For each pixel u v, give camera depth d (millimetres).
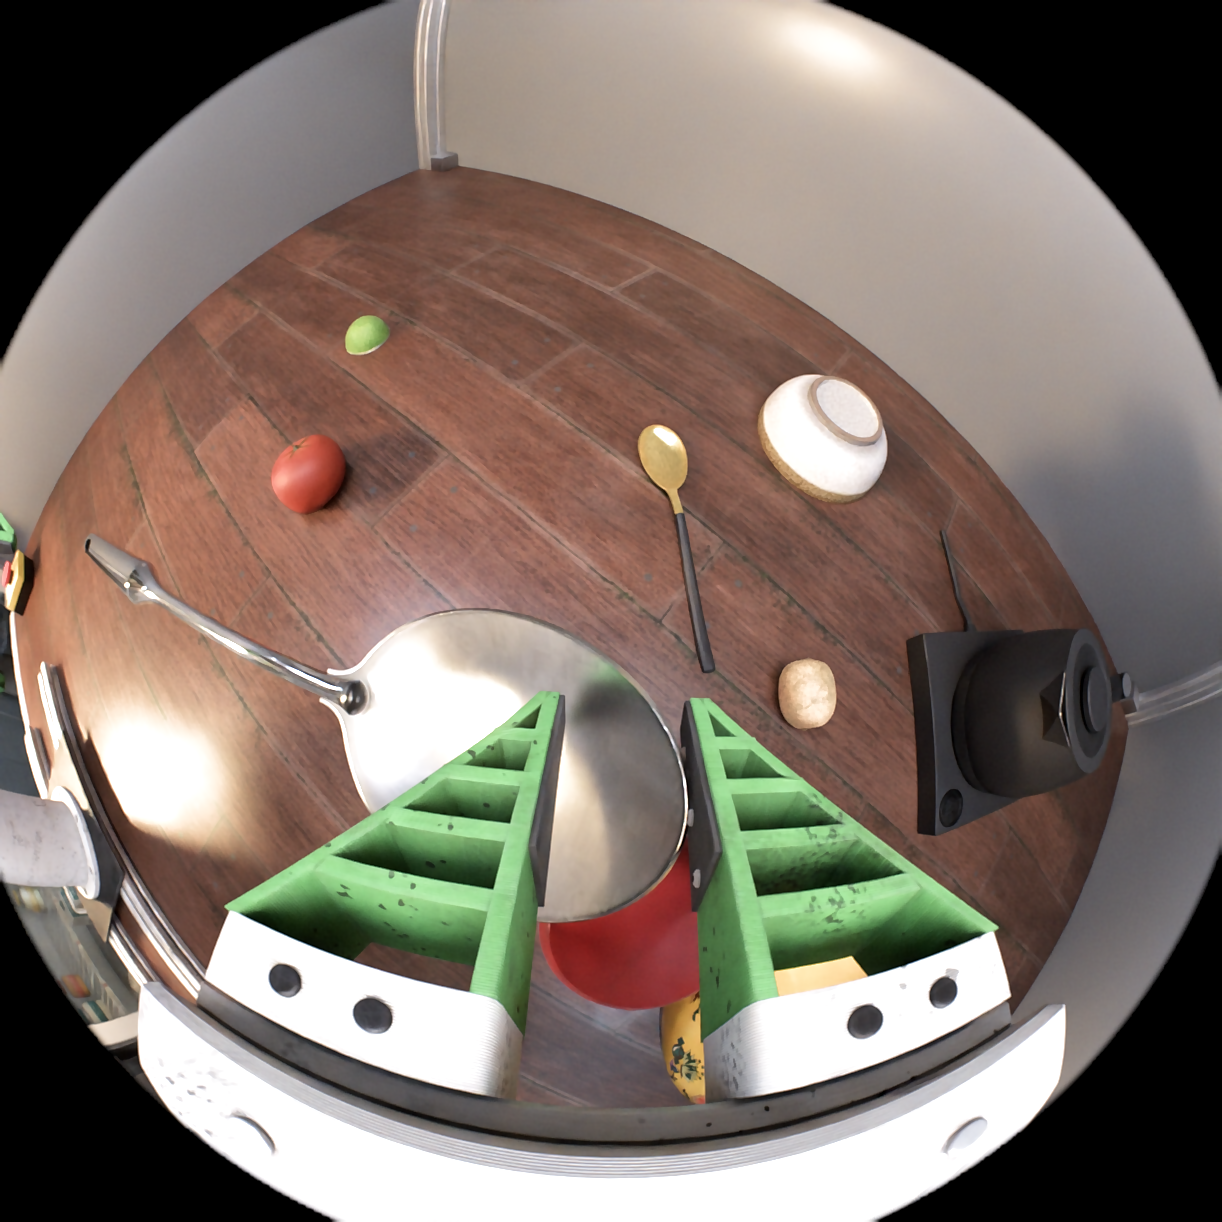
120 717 267
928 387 444
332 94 217
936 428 448
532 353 404
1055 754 209
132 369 367
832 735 338
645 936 104
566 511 362
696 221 465
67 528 298
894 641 365
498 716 112
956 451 444
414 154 496
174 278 320
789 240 411
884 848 54
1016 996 265
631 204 491
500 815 73
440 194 500
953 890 309
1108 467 279
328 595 326
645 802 85
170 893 233
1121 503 285
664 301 444
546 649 101
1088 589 407
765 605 359
